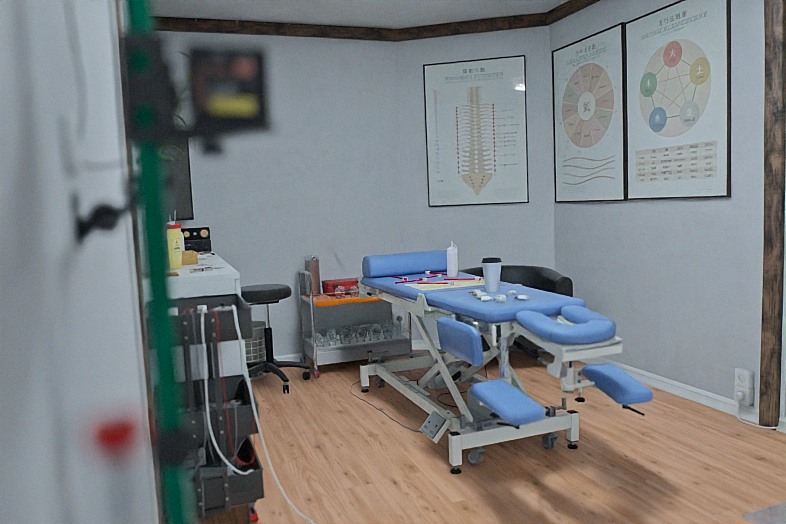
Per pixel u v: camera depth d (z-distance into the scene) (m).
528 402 2.152
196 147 4.165
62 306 0.711
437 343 4.742
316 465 2.697
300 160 4.415
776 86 2.696
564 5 4.068
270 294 3.742
